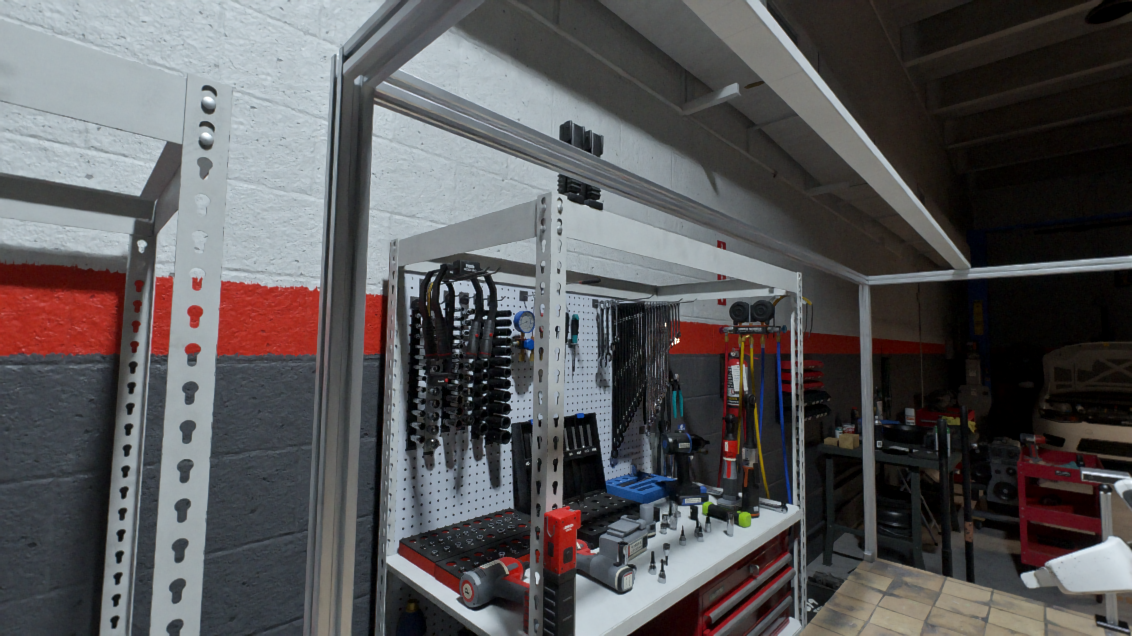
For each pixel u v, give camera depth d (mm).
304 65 1210
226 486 1067
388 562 1207
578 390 1776
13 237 858
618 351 1896
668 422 1951
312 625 406
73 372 905
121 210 905
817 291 3887
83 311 917
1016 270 1479
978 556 3739
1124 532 4290
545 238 862
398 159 1379
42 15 892
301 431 1177
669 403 1929
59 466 888
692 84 2468
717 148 2755
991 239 12777
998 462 4307
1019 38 6843
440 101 509
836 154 3330
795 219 3593
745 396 1600
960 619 1320
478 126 535
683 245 1170
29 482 862
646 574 1165
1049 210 12045
